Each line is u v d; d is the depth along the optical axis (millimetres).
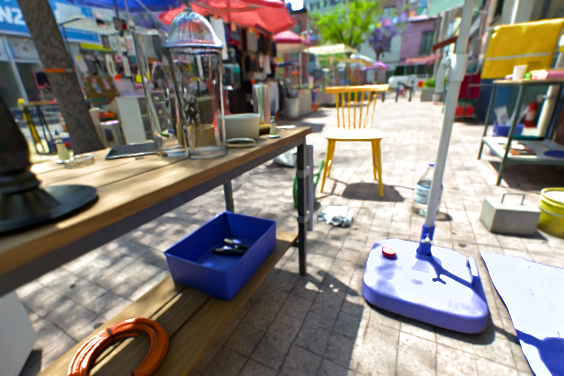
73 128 3632
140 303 834
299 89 7510
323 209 1788
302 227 1118
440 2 5557
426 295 916
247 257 873
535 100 4436
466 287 928
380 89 2112
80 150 3744
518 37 2432
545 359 775
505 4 4883
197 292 868
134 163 587
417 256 1032
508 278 1083
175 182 453
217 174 548
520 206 1422
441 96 11010
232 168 592
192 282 867
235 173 626
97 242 361
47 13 3142
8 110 318
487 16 6336
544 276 1109
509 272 1109
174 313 789
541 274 1119
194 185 493
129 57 3150
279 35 7207
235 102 5760
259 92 920
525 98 4583
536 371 744
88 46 4981
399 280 976
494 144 2400
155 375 617
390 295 950
